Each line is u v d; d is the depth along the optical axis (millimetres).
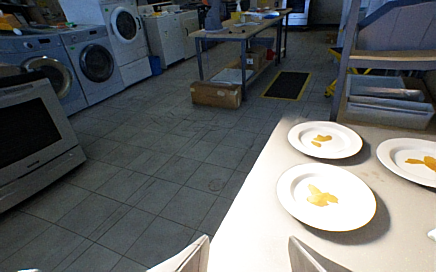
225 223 581
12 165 1819
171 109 3307
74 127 3026
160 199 1912
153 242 1598
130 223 1738
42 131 2239
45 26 3316
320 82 3799
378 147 765
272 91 3618
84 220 1787
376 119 1128
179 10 5245
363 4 3960
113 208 1867
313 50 5443
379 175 688
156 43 4653
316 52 5286
